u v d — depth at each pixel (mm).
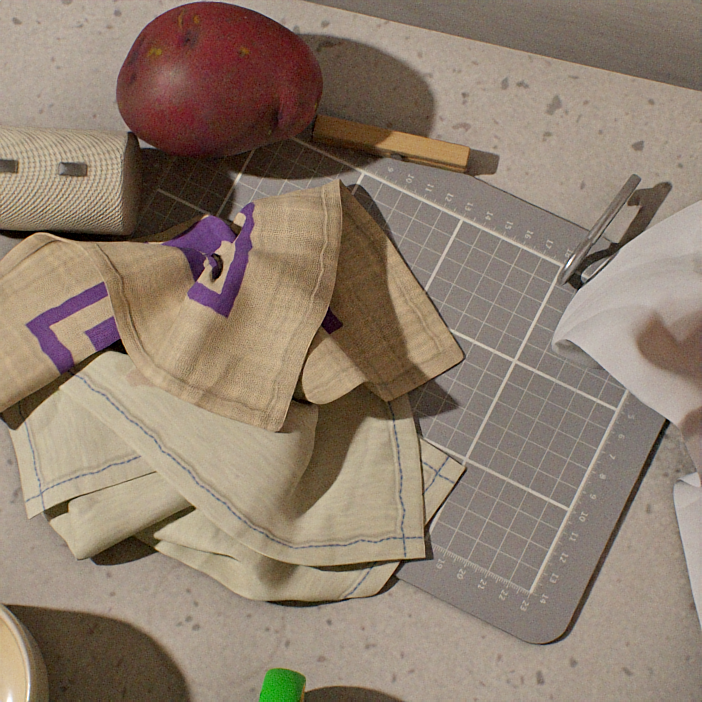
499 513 806
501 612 795
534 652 793
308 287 798
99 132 813
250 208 828
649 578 802
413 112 860
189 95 787
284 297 795
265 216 819
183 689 789
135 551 805
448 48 868
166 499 788
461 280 835
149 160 850
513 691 789
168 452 791
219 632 795
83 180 800
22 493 812
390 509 802
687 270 779
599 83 863
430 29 939
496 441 815
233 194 846
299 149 852
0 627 781
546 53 932
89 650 793
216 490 787
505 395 821
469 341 827
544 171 852
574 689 789
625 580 801
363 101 861
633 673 791
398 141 841
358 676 790
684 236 807
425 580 799
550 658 793
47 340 804
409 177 848
